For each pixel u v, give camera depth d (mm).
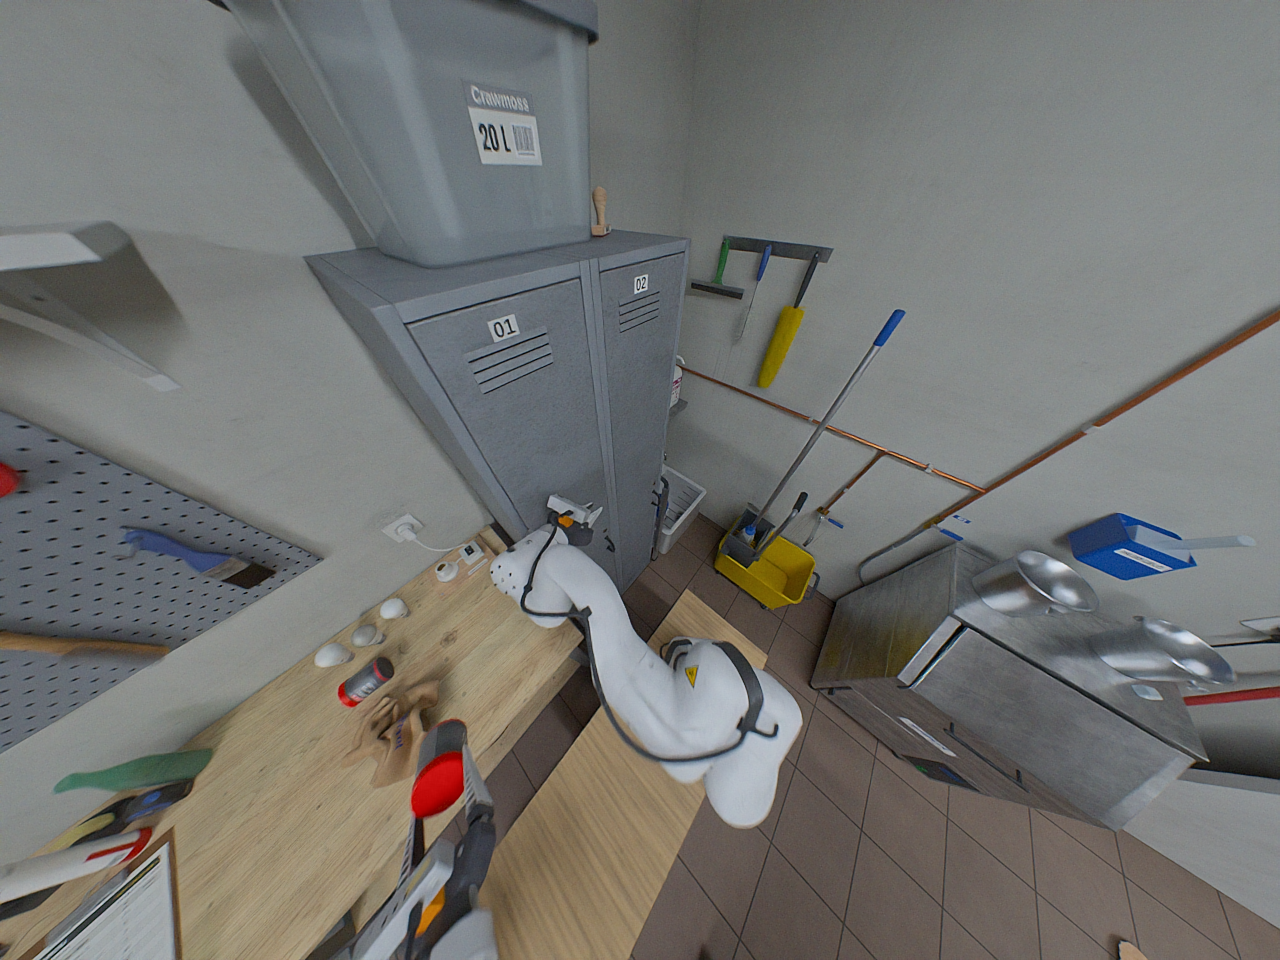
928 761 1041
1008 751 760
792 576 1696
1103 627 809
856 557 1423
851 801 1154
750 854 1062
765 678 346
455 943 246
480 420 398
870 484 1164
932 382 851
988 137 568
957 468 928
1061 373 673
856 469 1170
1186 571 705
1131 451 664
